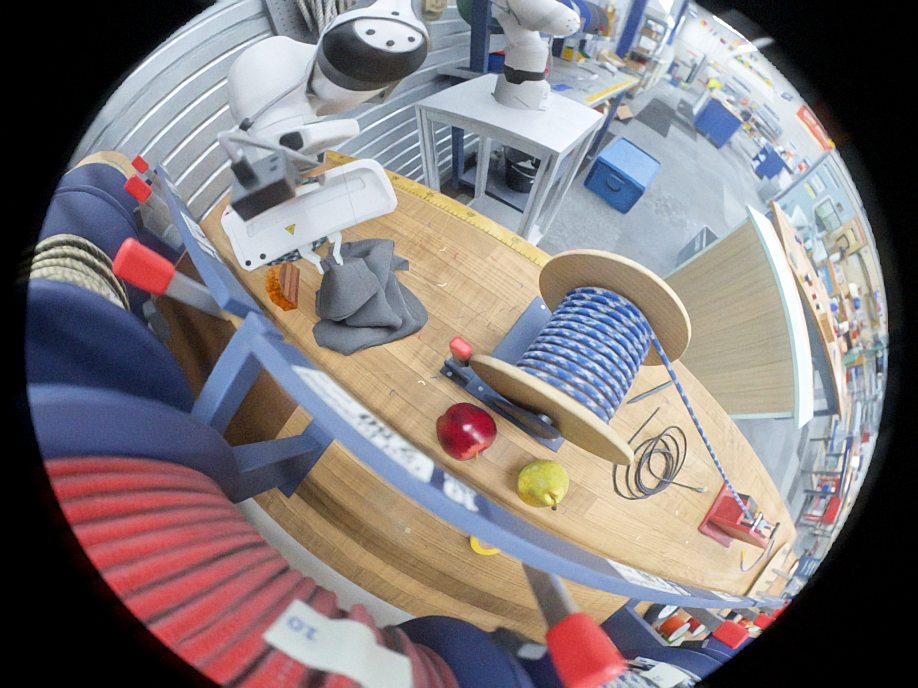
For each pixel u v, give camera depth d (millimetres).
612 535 338
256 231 223
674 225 1547
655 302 215
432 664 60
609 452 210
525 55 348
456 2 336
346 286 313
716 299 789
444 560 337
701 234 1173
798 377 349
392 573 328
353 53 99
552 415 236
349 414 127
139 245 63
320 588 93
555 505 259
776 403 442
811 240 1207
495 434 329
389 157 1027
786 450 1078
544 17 195
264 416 386
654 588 88
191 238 144
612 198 1493
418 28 96
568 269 274
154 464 57
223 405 136
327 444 375
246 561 62
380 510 357
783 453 1076
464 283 437
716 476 349
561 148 489
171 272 91
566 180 912
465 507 109
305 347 414
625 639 187
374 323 384
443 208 471
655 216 1555
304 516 349
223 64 167
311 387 121
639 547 327
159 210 152
